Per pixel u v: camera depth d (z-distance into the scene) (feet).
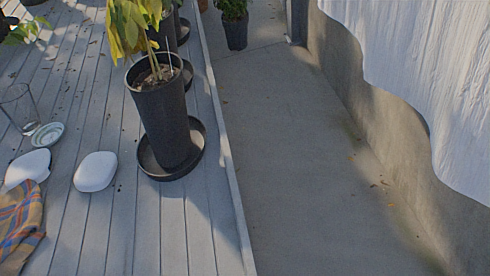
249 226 5.738
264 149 6.921
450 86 3.534
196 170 3.180
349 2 5.542
